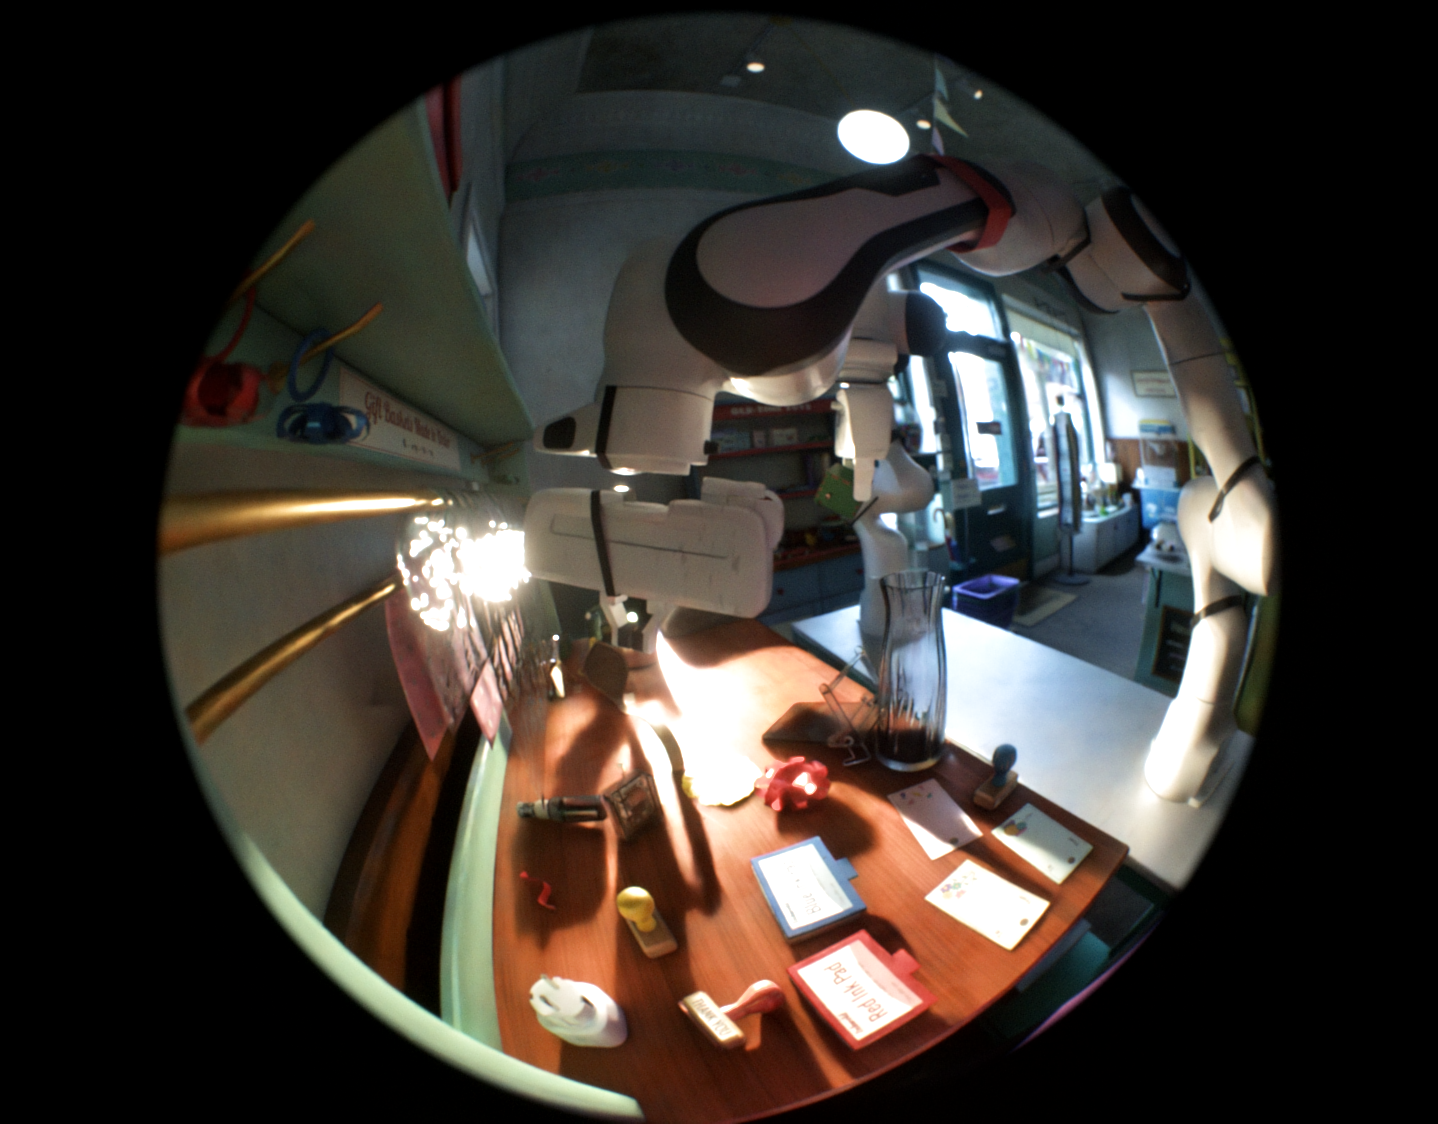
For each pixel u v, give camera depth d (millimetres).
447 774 452
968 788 351
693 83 1264
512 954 216
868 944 203
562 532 329
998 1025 288
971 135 1422
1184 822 175
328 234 76
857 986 167
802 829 359
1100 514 3181
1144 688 464
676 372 268
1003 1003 351
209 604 113
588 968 214
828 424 2383
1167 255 91
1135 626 1962
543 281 1792
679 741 546
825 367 230
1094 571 3077
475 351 319
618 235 1857
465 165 674
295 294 98
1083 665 619
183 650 74
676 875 321
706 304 173
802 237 153
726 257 159
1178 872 119
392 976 116
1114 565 3152
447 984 128
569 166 1637
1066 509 2986
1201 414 178
